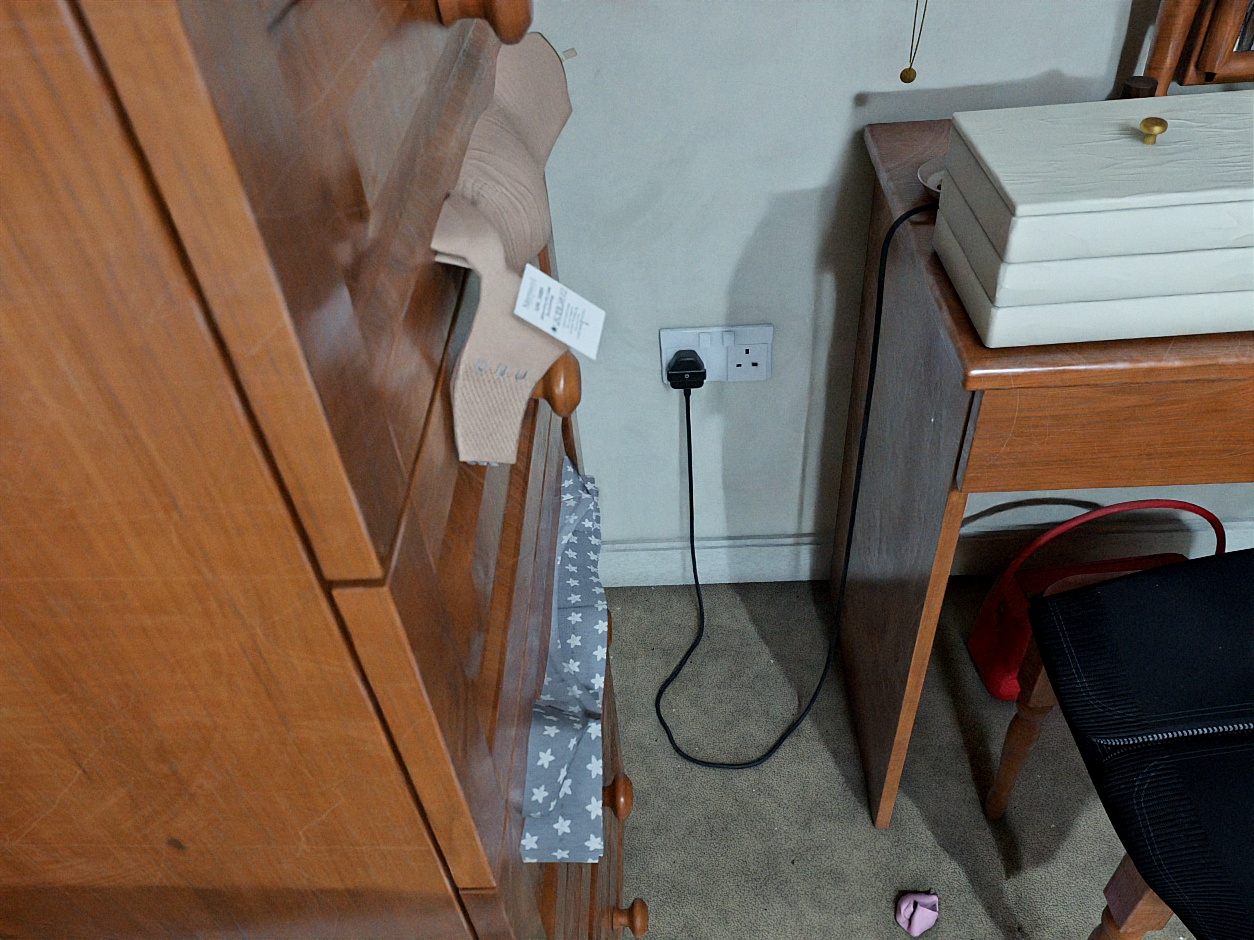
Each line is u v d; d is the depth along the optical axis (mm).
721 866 1216
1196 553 1495
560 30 996
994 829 1226
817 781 1292
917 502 941
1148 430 754
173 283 210
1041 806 1244
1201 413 742
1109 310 695
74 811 372
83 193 196
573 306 374
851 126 1060
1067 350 714
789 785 1291
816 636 1469
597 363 1285
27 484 252
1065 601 890
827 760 1314
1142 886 819
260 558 271
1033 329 705
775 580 1555
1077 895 1159
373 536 271
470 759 378
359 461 262
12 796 365
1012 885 1173
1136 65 1010
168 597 283
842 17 983
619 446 1384
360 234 281
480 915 436
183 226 203
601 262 1181
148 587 280
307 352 228
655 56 1012
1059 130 718
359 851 391
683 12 982
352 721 326
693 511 1421
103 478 250
